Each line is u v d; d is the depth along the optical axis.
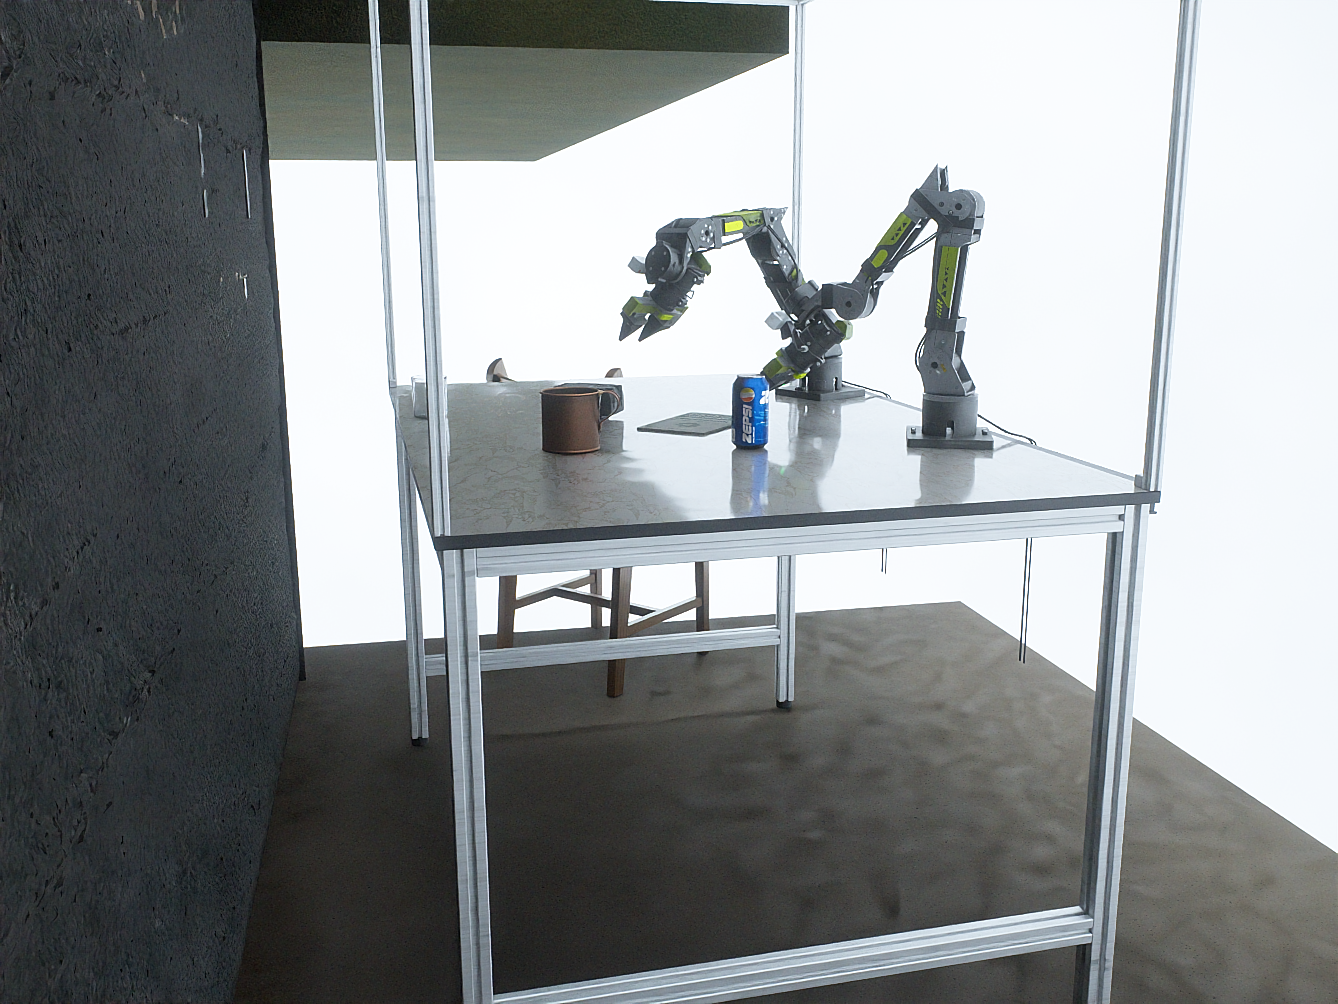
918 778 2.921
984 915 2.345
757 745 3.108
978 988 2.122
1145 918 2.333
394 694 3.453
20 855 1.022
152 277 1.708
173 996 1.603
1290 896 2.406
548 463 2.000
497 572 1.575
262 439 2.905
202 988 1.791
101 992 1.280
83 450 1.285
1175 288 1.719
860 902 2.391
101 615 1.342
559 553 1.600
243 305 2.751
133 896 1.433
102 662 1.339
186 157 2.073
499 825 2.702
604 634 3.947
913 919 2.332
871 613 4.147
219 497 2.214
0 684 0.998
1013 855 2.566
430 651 3.797
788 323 2.266
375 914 2.356
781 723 3.243
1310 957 2.207
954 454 2.062
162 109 1.863
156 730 1.610
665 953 2.227
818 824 2.700
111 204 1.487
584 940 2.268
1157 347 1.745
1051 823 2.701
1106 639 1.853
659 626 4.023
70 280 1.280
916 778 2.921
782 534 1.661
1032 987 2.124
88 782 1.245
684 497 1.750
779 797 2.828
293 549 3.481
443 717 3.291
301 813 2.760
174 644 1.745
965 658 3.718
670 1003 1.769
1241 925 2.308
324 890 2.442
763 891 2.432
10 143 1.096
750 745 3.108
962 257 2.133
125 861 1.387
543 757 3.043
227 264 2.514
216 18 2.495
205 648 2.002
